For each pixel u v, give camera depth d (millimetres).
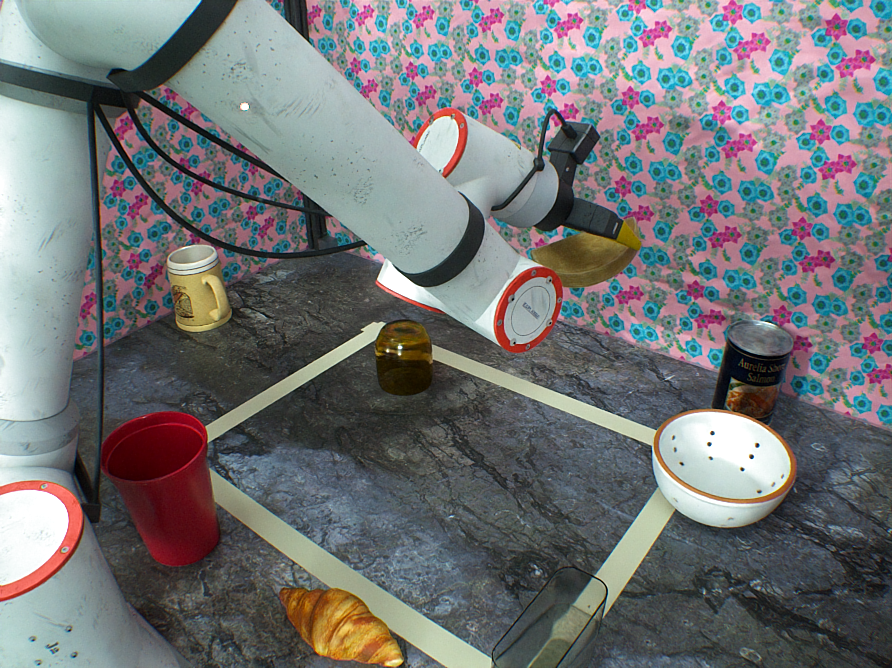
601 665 568
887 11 630
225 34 345
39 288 456
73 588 405
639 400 910
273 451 836
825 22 679
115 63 353
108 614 443
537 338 607
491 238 544
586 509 739
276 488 778
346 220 473
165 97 1017
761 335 828
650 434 847
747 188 824
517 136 1005
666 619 606
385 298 1182
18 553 398
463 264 521
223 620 616
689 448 786
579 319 1077
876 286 767
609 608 622
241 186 1196
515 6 912
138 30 327
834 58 690
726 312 914
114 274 1041
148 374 990
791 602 608
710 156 837
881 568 630
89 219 476
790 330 864
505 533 713
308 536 713
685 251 916
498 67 973
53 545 406
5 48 391
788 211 802
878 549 653
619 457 812
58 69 398
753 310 887
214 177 1143
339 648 567
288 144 404
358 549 697
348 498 764
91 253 996
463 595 643
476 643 595
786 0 695
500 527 721
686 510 685
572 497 756
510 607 629
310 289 1219
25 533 414
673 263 935
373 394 938
